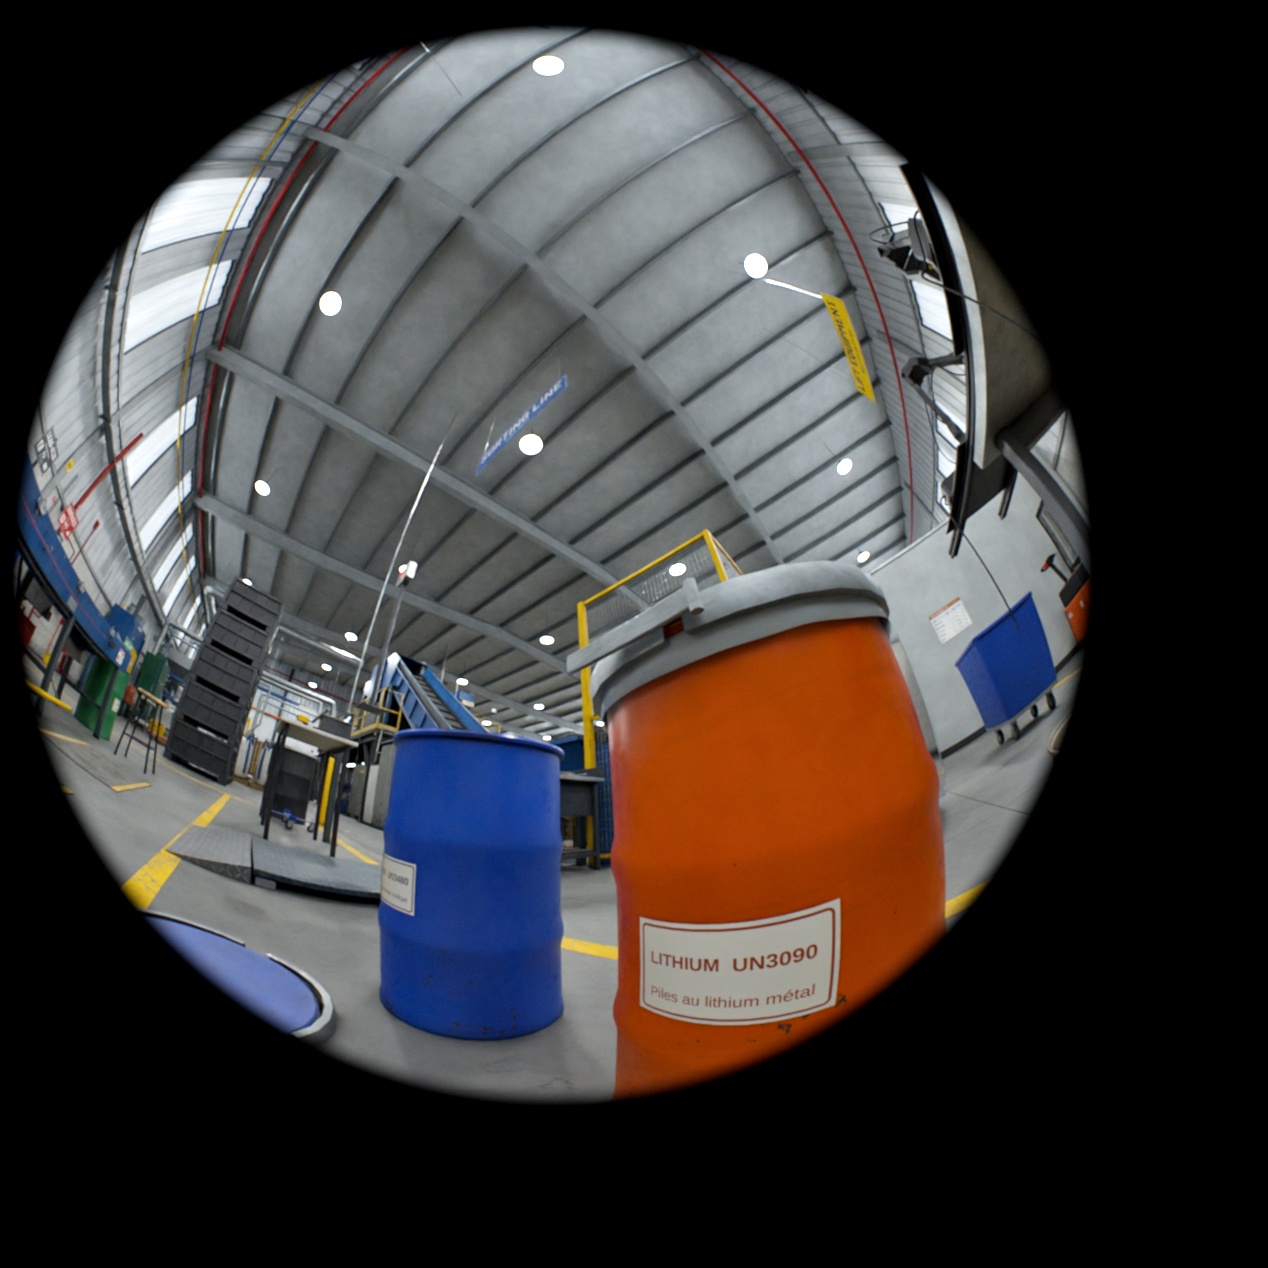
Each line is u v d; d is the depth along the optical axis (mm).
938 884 74
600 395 7258
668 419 7758
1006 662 902
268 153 1459
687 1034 82
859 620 245
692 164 3223
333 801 2314
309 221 3452
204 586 10707
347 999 219
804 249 4076
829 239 3797
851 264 3908
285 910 513
